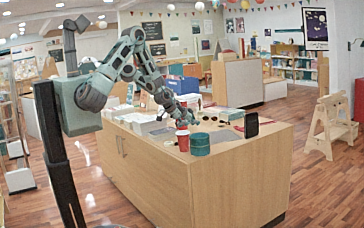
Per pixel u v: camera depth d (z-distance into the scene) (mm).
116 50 1236
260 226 1901
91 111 1166
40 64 12433
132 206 2528
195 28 10000
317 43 3934
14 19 6696
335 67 3647
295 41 8038
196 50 10172
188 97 2584
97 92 1133
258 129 1733
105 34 13821
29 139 4862
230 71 5210
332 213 2008
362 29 4053
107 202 2617
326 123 2924
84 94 1111
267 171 1809
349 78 3899
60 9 7375
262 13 8870
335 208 2064
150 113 2568
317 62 7336
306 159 3095
